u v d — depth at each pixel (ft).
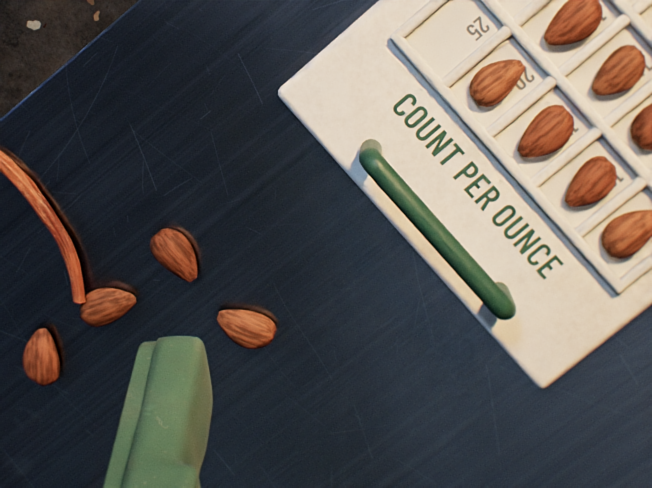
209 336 1.474
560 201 1.379
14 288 1.499
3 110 4.577
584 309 1.389
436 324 1.438
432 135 1.390
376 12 1.384
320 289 1.452
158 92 1.452
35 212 1.486
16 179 1.464
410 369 1.448
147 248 1.473
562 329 1.395
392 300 1.442
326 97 1.401
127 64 1.453
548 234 1.386
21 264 1.495
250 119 1.441
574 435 1.432
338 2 1.414
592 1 1.332
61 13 4.512
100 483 1.511
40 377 1.480
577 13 1.332
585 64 1.360
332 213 1.440
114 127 1.463
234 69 1.437
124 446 0.599
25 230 1.490
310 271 1.451
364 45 1.390
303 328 1.459
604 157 1.359
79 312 1.492
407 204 1.304
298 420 1.471
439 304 1.436
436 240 1.304
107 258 1.480
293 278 1.454
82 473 1.513
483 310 1.404
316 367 1.462
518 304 1.398
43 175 1.480
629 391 1.418
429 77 1.370
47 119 1.472
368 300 1.446
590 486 1.435
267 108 1.437
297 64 1.428
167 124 1.454
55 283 1.492
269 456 1.480
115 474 0.581
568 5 1.339
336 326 1.454
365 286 1.444
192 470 0.575
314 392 1.465
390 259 1.437
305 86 1.403
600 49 1.357
